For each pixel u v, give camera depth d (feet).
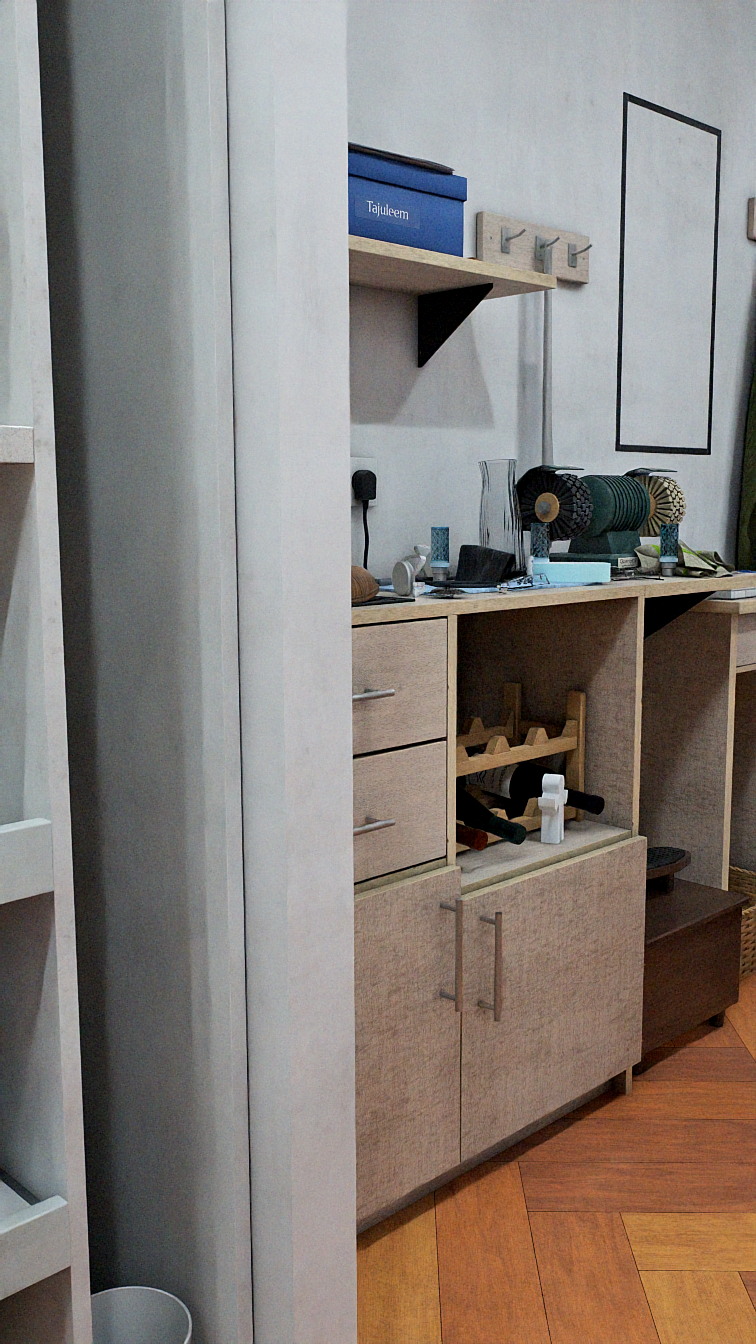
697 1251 5.404
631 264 8.291
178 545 3.595
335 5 3.298
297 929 3.535
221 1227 3.801
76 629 4.074
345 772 3.608
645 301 8.447
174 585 3.631
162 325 3.541
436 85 6.845
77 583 4.038
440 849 5.525
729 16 8.826
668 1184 5.934
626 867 6.489
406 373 6.903
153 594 3.717
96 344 3.807
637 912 6.608
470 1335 4.868
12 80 2.919
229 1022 3.655
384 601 5.319
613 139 8.017
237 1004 3.660
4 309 3.060
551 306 7.521
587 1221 5.633
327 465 3.440
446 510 7.246
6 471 3.139
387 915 5.228
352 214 5.666
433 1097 5.561
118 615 3.874
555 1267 5.296
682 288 8.748
